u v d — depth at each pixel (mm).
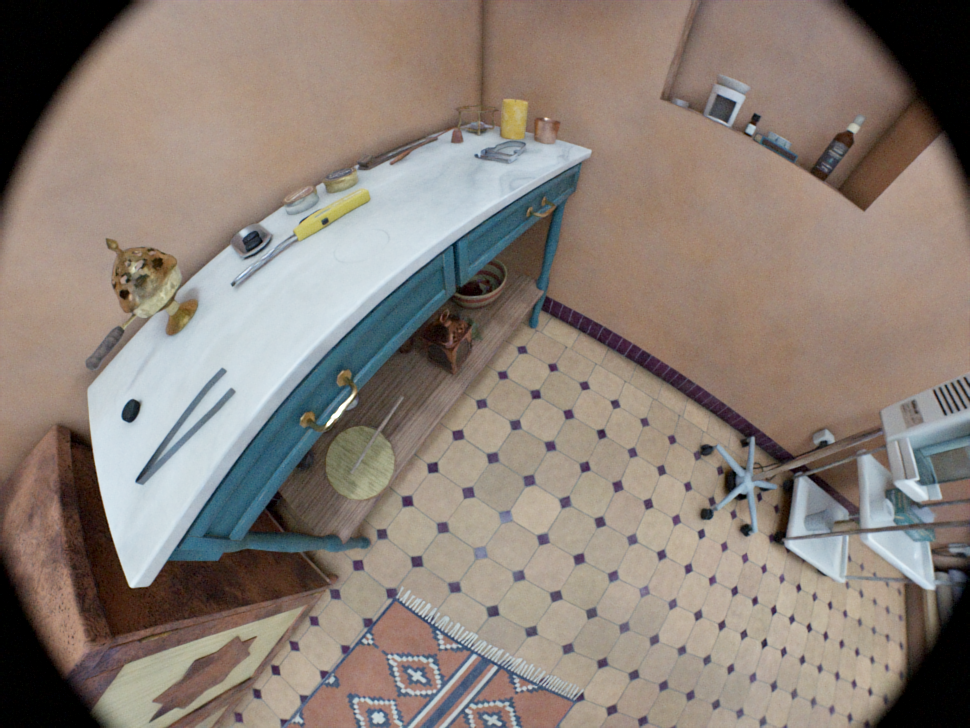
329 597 736
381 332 377
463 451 1031
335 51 303
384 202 416
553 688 608
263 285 320
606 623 725
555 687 609
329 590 750
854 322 450
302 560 668
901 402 303
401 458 772
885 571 614
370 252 345
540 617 748
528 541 882
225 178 313
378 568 811
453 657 665
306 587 551
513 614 754
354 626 695
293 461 320
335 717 499
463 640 703
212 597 278
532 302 1063
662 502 938
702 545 840
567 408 1125
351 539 716
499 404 1125
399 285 356
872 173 273
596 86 504
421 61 449
